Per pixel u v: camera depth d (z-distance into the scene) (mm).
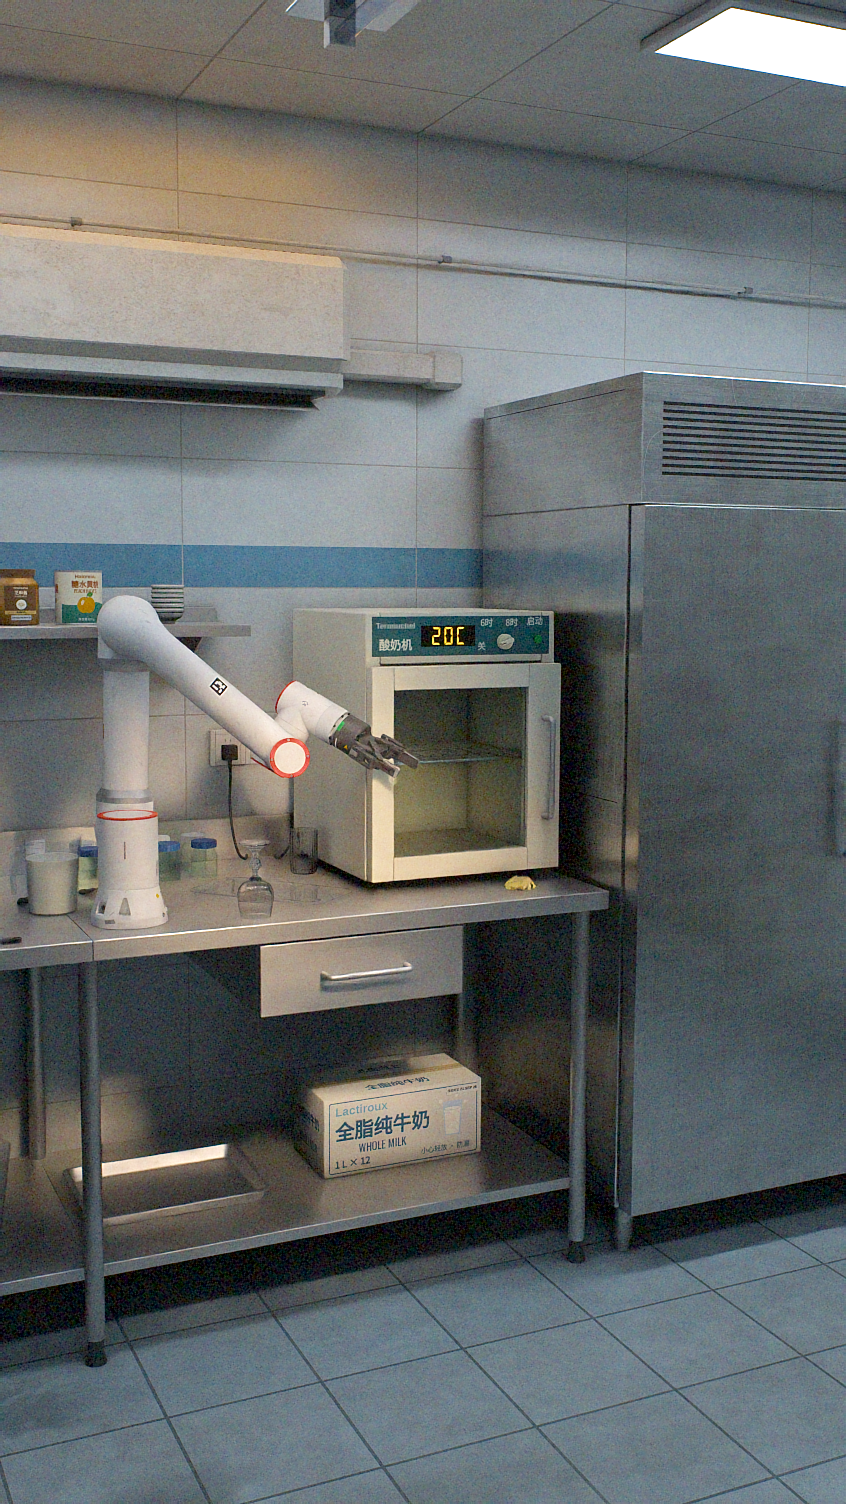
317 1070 3739
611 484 3185
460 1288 3195
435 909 3043
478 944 3896
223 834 3553
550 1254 3358
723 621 3187
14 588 3123
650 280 3860
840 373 4198
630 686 3155
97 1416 2700
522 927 3640
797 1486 2498
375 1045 3800
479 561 3786
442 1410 2724
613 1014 3268
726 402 3146
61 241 3088
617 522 3170
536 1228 3493
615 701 3207
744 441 3175
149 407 3398
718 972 3275
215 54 3067
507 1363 2889
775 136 3616
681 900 3214
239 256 3252
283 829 3615
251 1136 3543
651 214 3893
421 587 3726
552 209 3772
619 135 3612
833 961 3408
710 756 3208
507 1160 3401
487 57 3079
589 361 3860
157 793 3496
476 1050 3926
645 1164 3244
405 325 3638
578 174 3793
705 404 3124
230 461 3489
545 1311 3095
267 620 3566
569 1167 3309
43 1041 3387
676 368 3972
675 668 3148
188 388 3276
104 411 3356
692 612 3151
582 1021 3258
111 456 3373
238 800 3581
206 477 3469
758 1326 3036
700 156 3788
